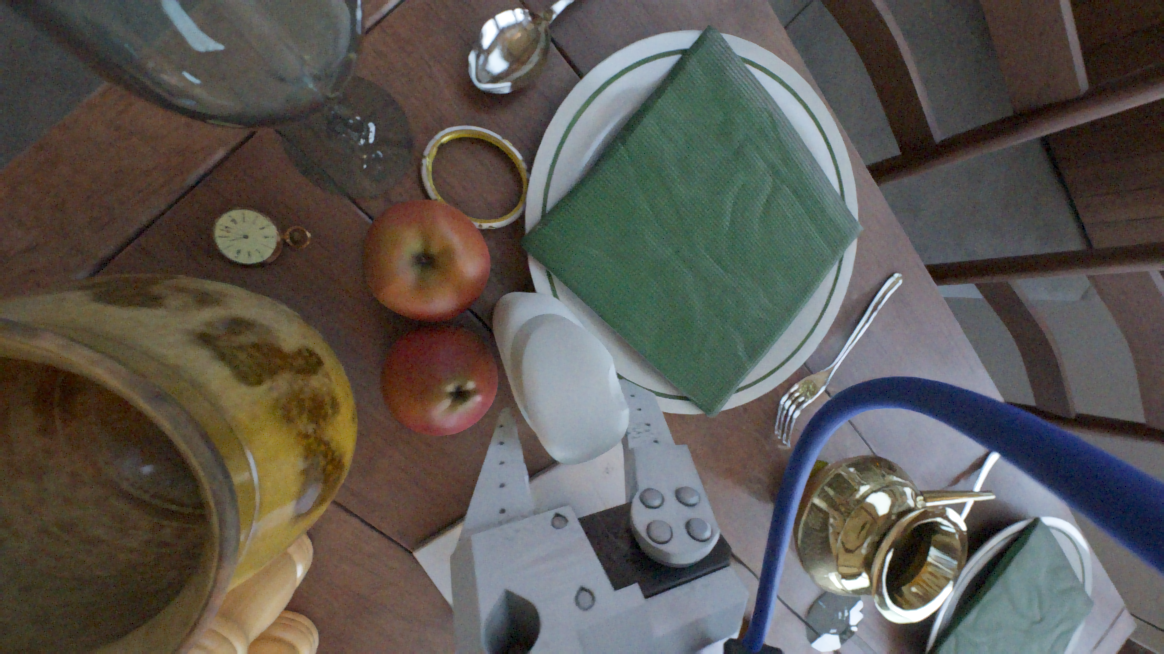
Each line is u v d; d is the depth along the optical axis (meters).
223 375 0.147
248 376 0.155
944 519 0.288
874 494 0.304
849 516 0.301
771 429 0.363
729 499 0.362
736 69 0.276
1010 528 0.436
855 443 0.393
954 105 1.310
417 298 0.213
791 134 0.294
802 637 0.410
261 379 0.160
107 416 0.215
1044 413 0.702
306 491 0.176
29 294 0.143
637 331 0.281
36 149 0.212
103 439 0.214
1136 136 1.248
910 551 0.344
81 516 0.200
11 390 0.184
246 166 0.236
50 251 0.219
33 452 0.193
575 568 0.095
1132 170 1.312
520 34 0.260
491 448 0.141
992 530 0.467
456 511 0.298
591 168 0.262
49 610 0.160
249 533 0.147
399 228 0.205
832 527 0.306
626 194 0.268
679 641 0.088
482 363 0.236
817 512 0.312
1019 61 0.417
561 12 0.269
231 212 0.233
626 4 0.280
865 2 0.463
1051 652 0.482
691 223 0.284
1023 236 1.477
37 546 0.181
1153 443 0.597
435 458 0.288
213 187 0.234
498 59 0.261
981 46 1.305
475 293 0.231
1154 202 1.331
